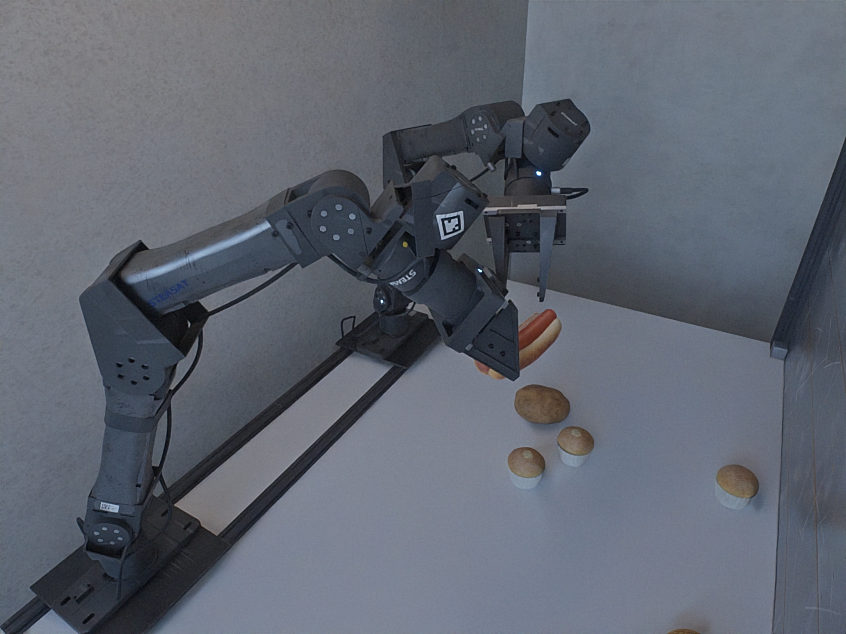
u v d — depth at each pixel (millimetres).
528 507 832
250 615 696
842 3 1393
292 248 485
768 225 1729
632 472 886
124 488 618
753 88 1583
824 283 953
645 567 741
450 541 784
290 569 751
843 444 608
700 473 880
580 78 1823
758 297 1845
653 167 1832
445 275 525
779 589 688
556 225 649
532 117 652
